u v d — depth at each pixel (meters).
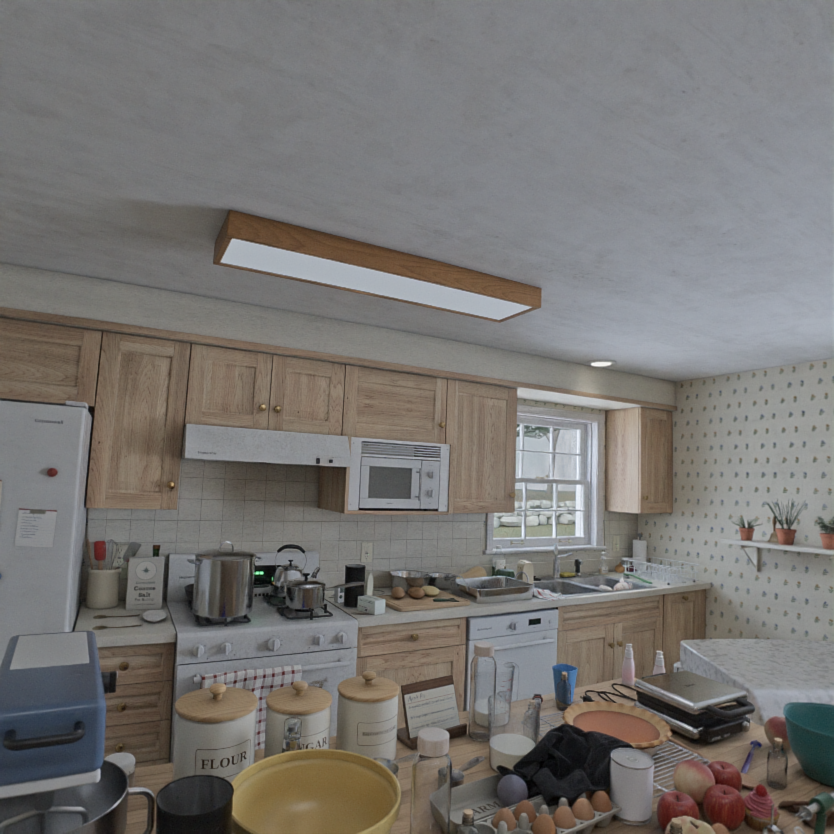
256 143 1.318
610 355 3.356
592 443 4.179
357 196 1.566
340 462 2.663
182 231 1.830
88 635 0.893
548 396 3.660
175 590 2.607
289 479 3.002
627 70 1.023
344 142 1.306
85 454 2.091
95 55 1.022
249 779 0.912
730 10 0.864
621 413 4.070
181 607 2.507
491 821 0.947
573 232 1.733
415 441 3.025
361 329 2.889
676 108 1.121
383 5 0.902
